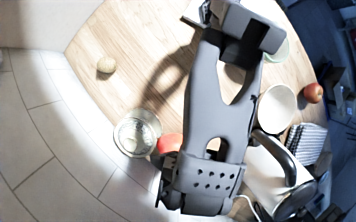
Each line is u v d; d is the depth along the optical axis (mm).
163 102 326
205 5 254
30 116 111
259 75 100
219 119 93
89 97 299
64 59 264
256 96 98
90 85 300
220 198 85
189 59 310
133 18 276
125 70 302
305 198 157
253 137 277
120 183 216
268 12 294
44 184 83
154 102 324
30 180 65
